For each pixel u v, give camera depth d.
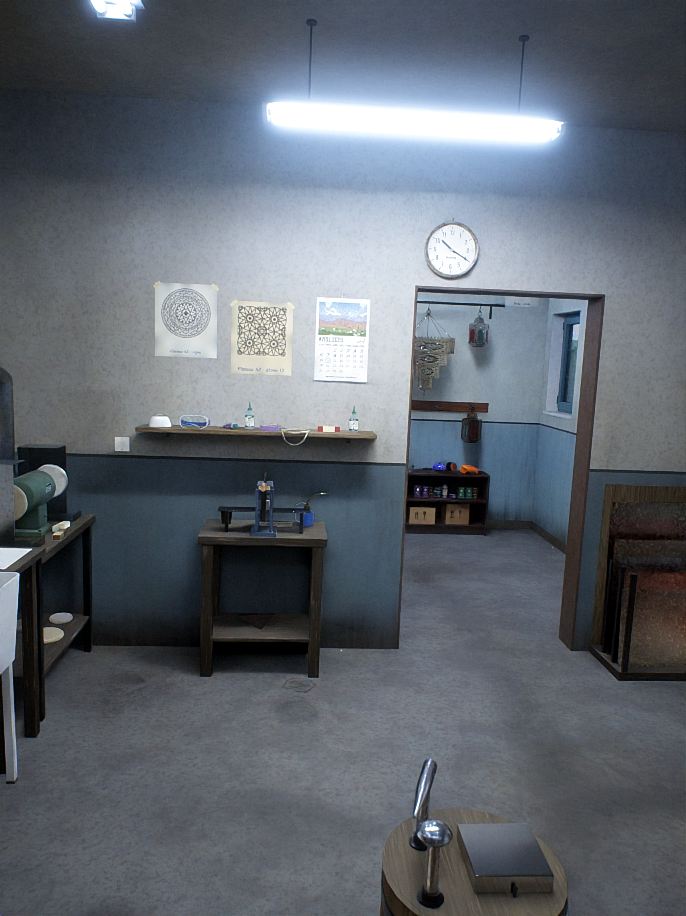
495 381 7.325
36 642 3.131
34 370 3.916
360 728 3.353
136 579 4.124
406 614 4.882
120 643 4.174
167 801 2.752
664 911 2.294
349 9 2.711
